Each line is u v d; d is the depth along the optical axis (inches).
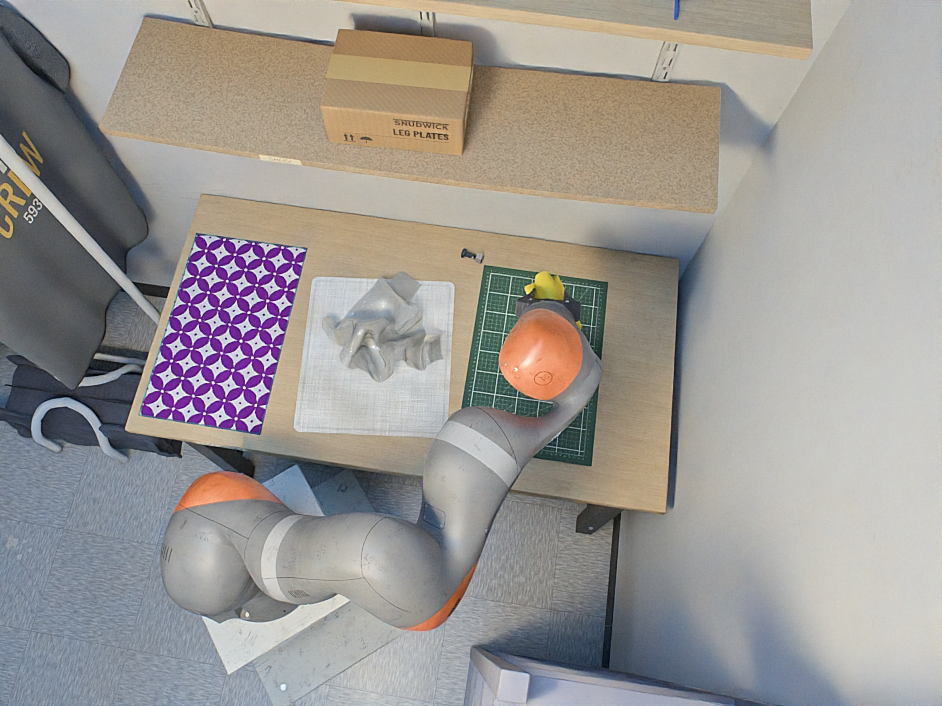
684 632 55.74
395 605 38.42
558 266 70.04
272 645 61.41
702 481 56.98
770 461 44.05
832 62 42.99
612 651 80.08
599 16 33.08
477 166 46.77
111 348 97.91
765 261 49.93
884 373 32.45
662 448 63.77
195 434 63.93
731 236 58.62
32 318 57.50
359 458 63.28
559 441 63.81
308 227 71.39
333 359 66.36
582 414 64.70
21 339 56.86
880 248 34.37
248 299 68.54
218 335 67.24
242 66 49.20
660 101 48.09
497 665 31.91
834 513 35.16
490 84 49.12
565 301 51.69
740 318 53.53
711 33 32.78
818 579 35.75
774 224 49.17
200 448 75.32
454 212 69.22
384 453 63.45
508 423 42.01
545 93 48.74
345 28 49.52
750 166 56.17
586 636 85.44
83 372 66.25
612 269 69.97
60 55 55.65
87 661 83.98
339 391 65.28
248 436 63.90
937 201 30.09
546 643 85.14
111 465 92.25
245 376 65.83
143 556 88.30
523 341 43.08
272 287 68.99
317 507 65.58
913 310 30.81
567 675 40.60
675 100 48.04
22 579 87.17
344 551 38.11
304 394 65.15
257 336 67.21
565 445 63.69
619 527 86.13
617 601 81.43
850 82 40.13
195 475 91.89
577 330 44.86
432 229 71.39
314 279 69.21
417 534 39.39
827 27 43.36
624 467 63.15
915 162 32.23
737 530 47.85
